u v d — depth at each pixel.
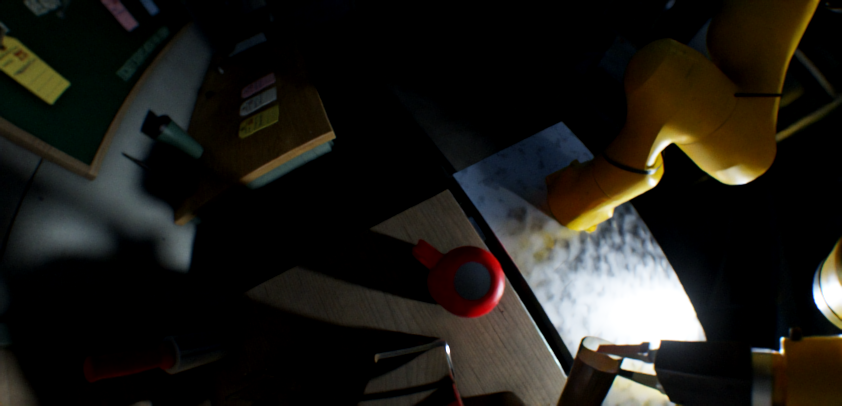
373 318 0.342
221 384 0.250
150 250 0.273
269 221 0.668
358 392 0.283
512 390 0.288
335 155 0.606
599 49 2.917
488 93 1.873
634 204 1.215
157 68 0.370
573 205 0.375
